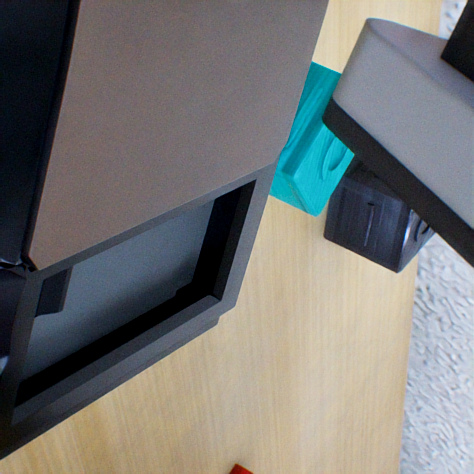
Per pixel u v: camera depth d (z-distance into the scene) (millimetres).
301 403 358
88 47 133
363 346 387
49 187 138
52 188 138
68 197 142
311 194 235
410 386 517
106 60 137
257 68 169
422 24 310
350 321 365
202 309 190
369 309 376
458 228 71
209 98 161
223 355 292
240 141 174
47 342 164
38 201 138
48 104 133
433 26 317
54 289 158
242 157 177
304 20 175
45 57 131
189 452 300
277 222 285
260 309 300
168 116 154
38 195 137
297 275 311
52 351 166
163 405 275
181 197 166
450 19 362
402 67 78
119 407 256
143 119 149
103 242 155
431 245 442
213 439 310
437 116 75
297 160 226
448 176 73
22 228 139
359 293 361
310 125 228
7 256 140
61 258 146
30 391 160
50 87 132
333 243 323
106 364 171
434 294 462
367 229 304
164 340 183
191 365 278
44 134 134
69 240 146
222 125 167
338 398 388
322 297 334
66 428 240
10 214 138
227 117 167
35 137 134
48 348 165
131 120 146
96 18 132
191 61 153
